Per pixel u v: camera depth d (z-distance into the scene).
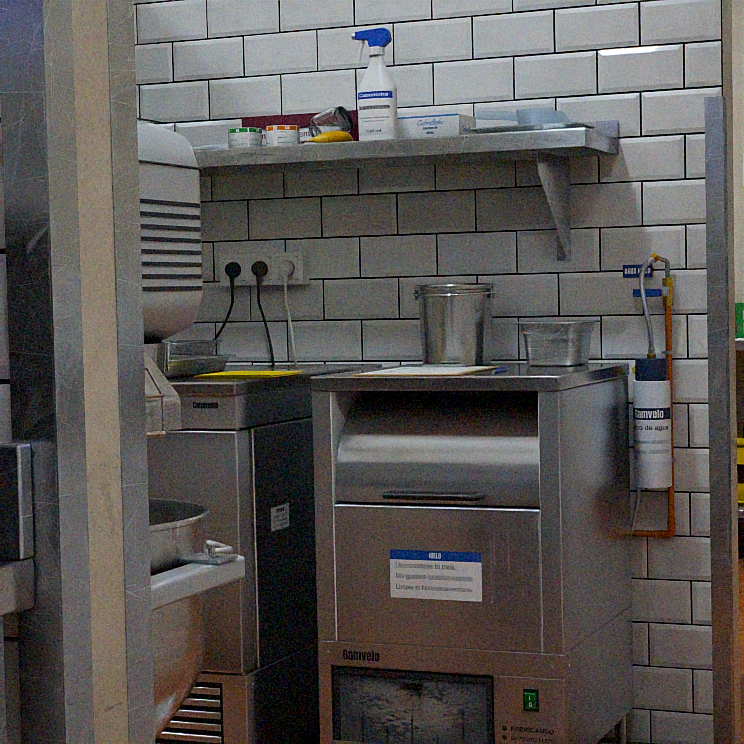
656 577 4.038
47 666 1.365
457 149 3.846
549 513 3.455
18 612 1.372
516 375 3.484
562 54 4.057
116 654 1.437
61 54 1.358
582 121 4.044
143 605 1.474
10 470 1.344
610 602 3.807
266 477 3.618
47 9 1.340
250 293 4.396
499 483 3.498
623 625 3.916
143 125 2.003
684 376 3.985
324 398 3.626
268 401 3.629
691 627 4.013
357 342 4.288
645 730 4.065
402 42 4.201
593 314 4.062
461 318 3.925
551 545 3.457
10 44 1.347
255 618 3.579
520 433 3.518
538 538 3.466
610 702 3.803
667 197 3.979
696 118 3.944
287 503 3.713
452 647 3.548
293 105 4.319
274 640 3.652
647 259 3.934
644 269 3.926
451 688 3.561
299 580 3.771
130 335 1.455
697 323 3.968
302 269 4.287
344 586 3.631
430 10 4.174
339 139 4.016
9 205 1.355
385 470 3.594
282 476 3.692
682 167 3.965
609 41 4.010
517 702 3.501
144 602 1.476
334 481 3.636
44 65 1.337
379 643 3.610
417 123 4.049
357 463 3.621
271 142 4.071
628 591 3.961
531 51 4.083
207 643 3.543
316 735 4.212
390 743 3.618
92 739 1.398
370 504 3.621
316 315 4.325
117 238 1.436
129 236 1.454
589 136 3.776
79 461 1.380
